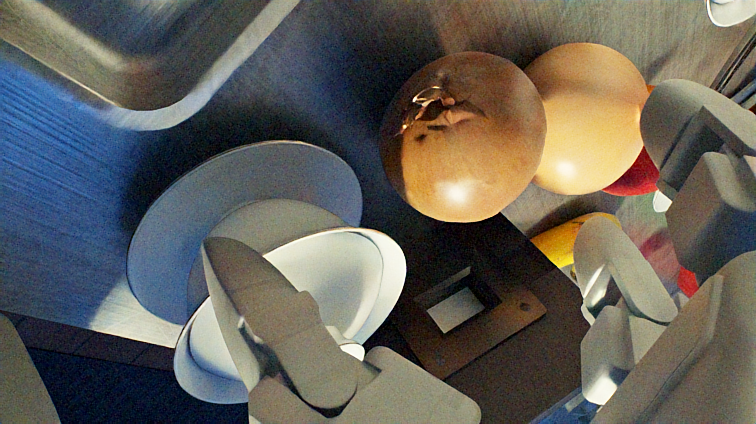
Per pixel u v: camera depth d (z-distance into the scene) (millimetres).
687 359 74
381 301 229
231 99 190
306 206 195
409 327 276
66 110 161
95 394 1632
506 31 247
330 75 208
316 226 176
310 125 219
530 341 271
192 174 184
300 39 189
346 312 190
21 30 127
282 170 216
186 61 157
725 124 122
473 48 242
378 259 204
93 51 148
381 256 211
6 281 190
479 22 233
